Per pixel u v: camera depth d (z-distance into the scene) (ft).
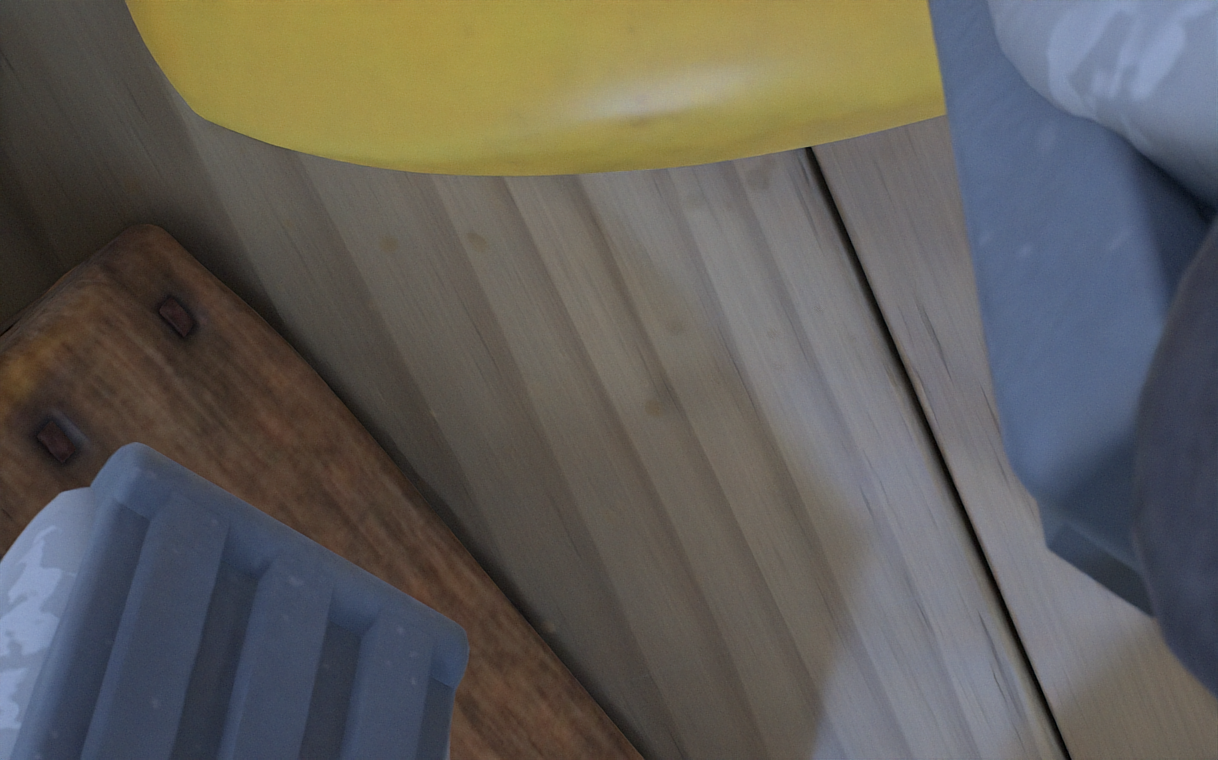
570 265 0.957
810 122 0.536
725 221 0.909
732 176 0.894
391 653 0.270
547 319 0.981
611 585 1.067
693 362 0.961
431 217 0.974
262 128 0.616
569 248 0.952
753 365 0.948
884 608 1.002
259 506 0.998
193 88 0.634
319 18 0.567
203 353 1.005
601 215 0.934
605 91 0.536
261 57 0.592
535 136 0.555
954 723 1.027
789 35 0.512
